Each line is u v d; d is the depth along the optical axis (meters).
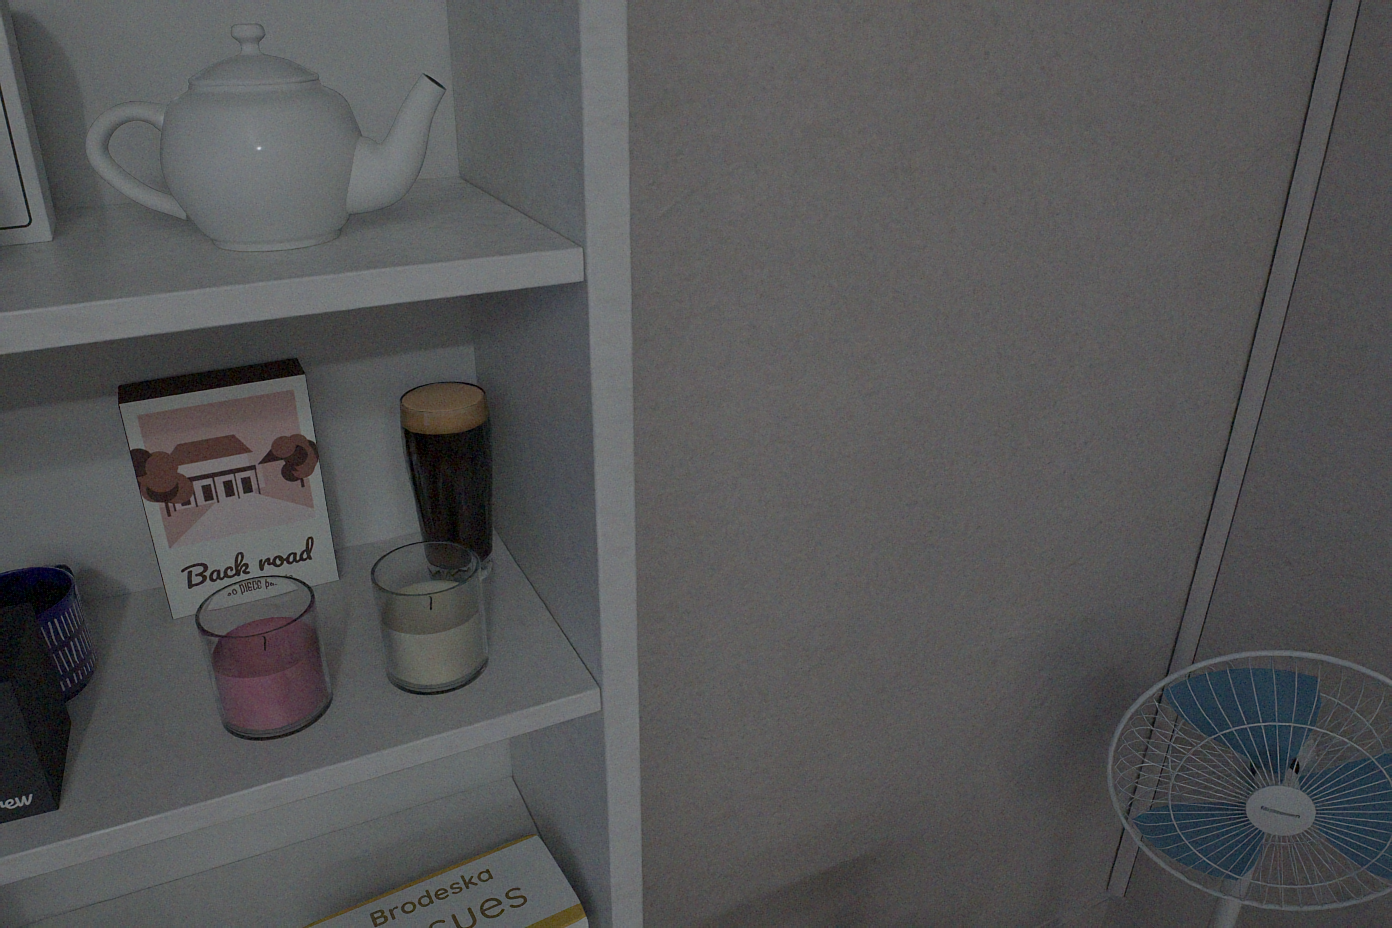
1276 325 1.466
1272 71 1.292
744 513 1.162
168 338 0.792
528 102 0.651
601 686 0.746
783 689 1.310
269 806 0.653
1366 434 1.383
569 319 0.656
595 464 0.665
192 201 0.564
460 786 1.107
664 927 1.390
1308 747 1.243
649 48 0.897
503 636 0.805
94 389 0.780
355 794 1.046
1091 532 1.493
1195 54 1.214
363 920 0.863
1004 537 1.400
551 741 0.927
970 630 1.447
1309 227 1.402
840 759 1.423
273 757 0.670
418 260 0.572
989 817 1.675
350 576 0.885
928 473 1.278
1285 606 1.548
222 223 0.572
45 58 0.681
